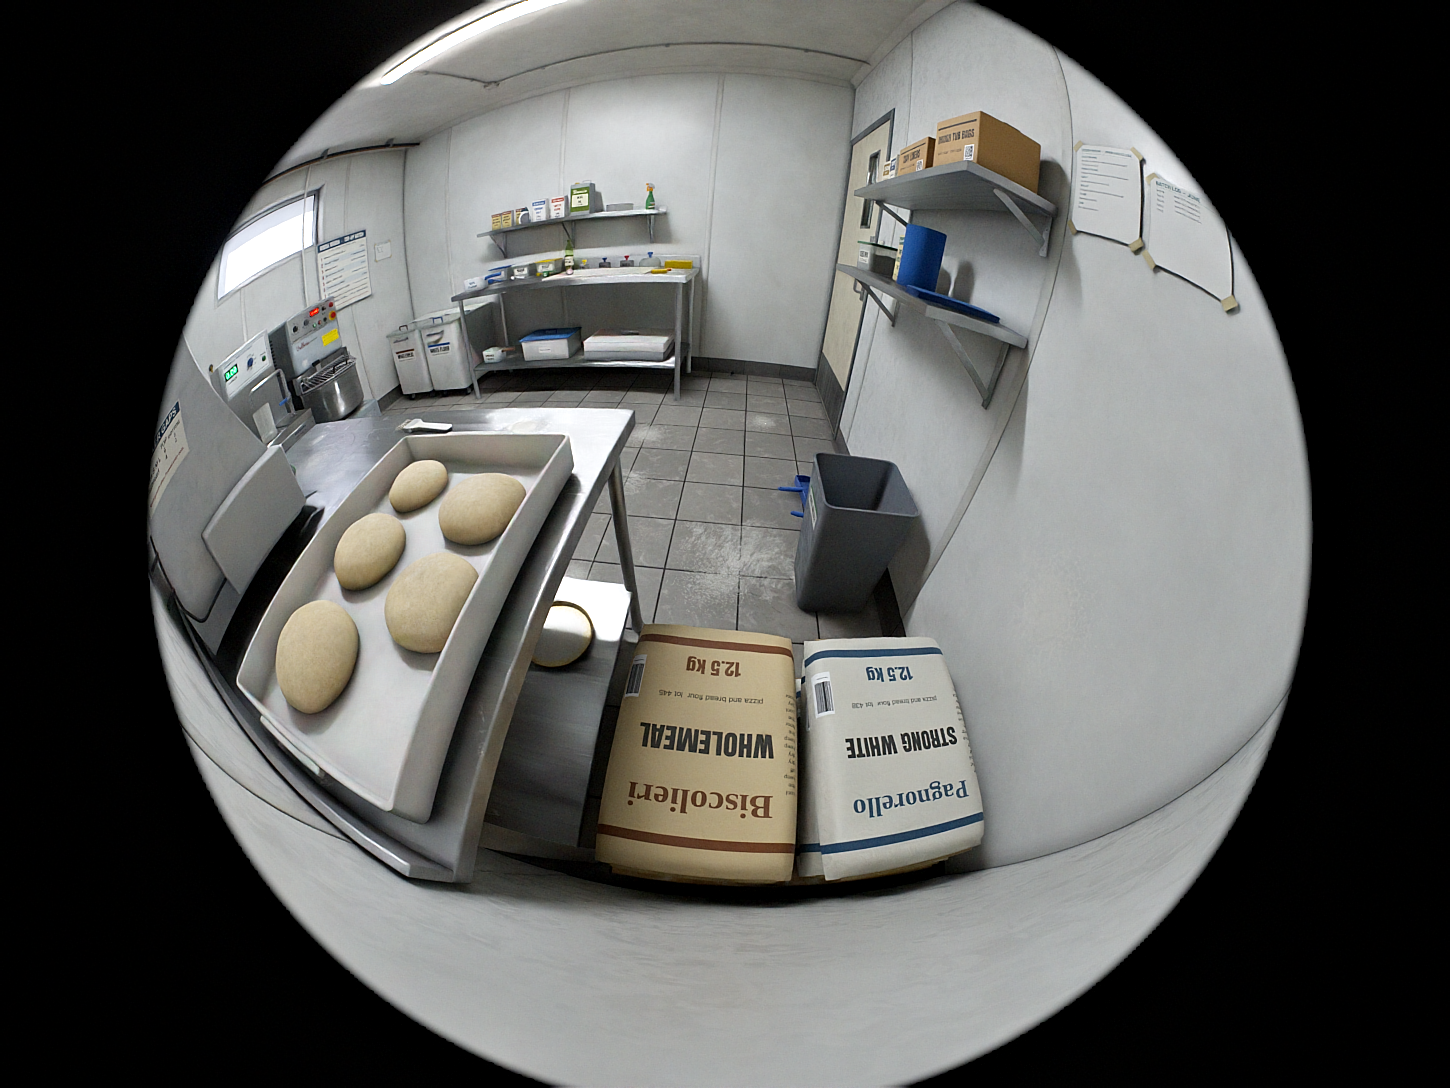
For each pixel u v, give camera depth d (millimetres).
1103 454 479
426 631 354
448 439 619
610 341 2512
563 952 141
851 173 1924
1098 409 482
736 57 1241
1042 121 307
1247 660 124
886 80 992
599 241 2470
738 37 944
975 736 764
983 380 875
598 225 2376
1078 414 539
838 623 1437
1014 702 658
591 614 1122
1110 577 455
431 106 912
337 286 1587
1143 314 317
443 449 634
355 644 336
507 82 1073
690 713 708
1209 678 197
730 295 2789
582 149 1899
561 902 319
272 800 77
